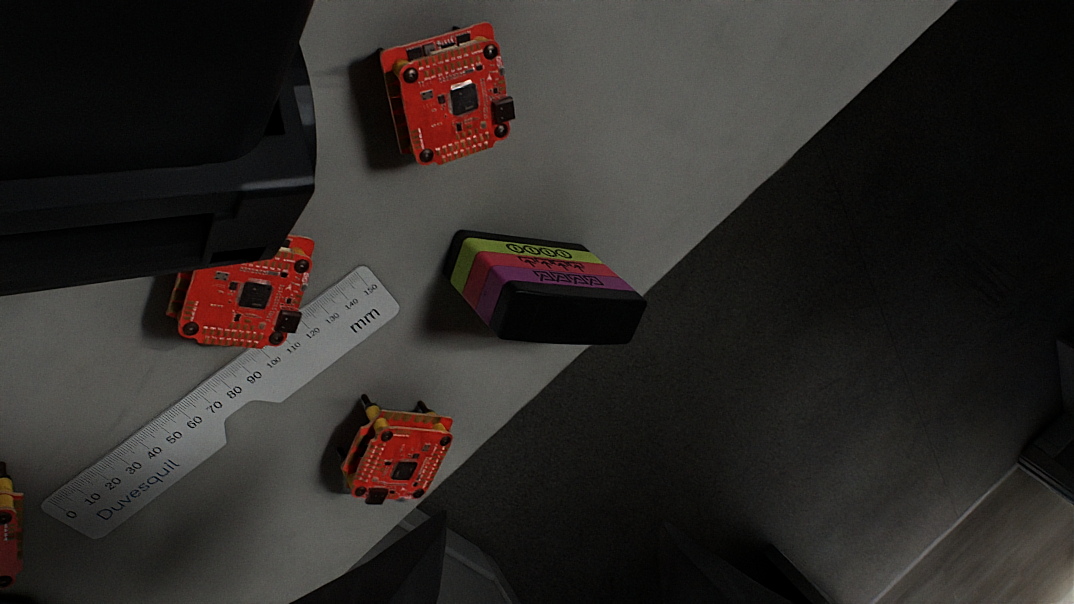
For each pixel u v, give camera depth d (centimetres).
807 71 41.8
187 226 14.7
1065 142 234.2
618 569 231.6
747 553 265.1
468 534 191.7
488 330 40.0
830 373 234.5
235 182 12.7
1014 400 308.9
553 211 38.3
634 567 235.3
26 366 30.0
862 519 295.6
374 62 30.7
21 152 10.6
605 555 224.7
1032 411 323.1
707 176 42.1
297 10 9.1
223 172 12.6
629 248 41.9
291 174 13.1
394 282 36.0
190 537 37.5
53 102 9.5
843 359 234.1
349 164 32.2
